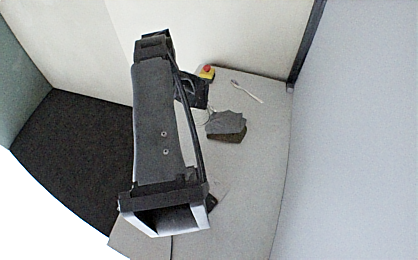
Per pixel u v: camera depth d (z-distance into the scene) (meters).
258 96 0.828
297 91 0.739
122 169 1.416
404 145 0.130
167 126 0.193
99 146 1.546
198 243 0.505
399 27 0.136
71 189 1.309
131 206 0.154
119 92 1.612
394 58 0.156
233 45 0.848
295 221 0.395
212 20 0.762
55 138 1.622
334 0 0.381
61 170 1.410
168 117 0.198
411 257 0.073
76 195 1.281
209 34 0.836
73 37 1.106
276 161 0.646
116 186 1.334
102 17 0.892
